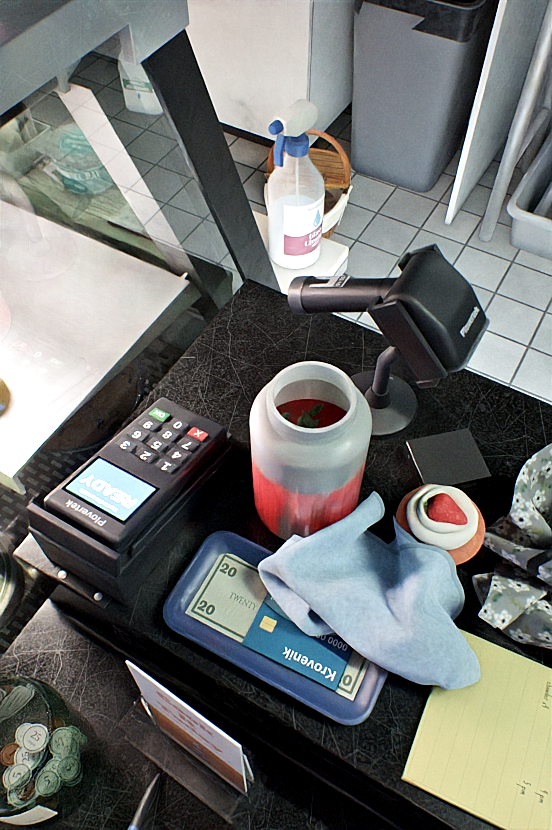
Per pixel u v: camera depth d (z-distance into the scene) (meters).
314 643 0.578
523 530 0.588
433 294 0.556
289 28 2.031
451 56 1.946
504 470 0.680
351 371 0.750
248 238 0.804
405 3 1.896
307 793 0.623
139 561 0.584
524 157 2.375
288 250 1.092
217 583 0.610
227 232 0.752
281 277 1.115
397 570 0.611
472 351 0.577
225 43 2.180
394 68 2.058
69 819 0.612
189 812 0.615
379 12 1.952
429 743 0.534
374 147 2.306
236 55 2.191
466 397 0.730
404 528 0.590
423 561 0.563
